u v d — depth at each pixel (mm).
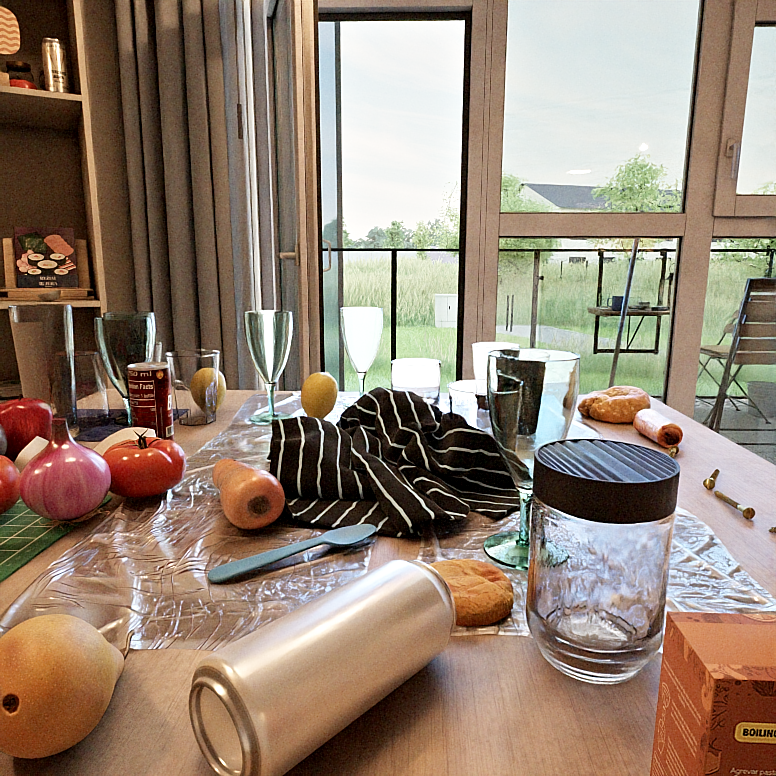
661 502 338
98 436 902
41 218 2293
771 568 511
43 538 559
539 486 367
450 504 600
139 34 2214
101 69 2403
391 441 704
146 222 2428
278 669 287
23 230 2094
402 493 589
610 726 334
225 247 2381
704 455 821
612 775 302
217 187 2342
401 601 349
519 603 457
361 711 318
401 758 312
